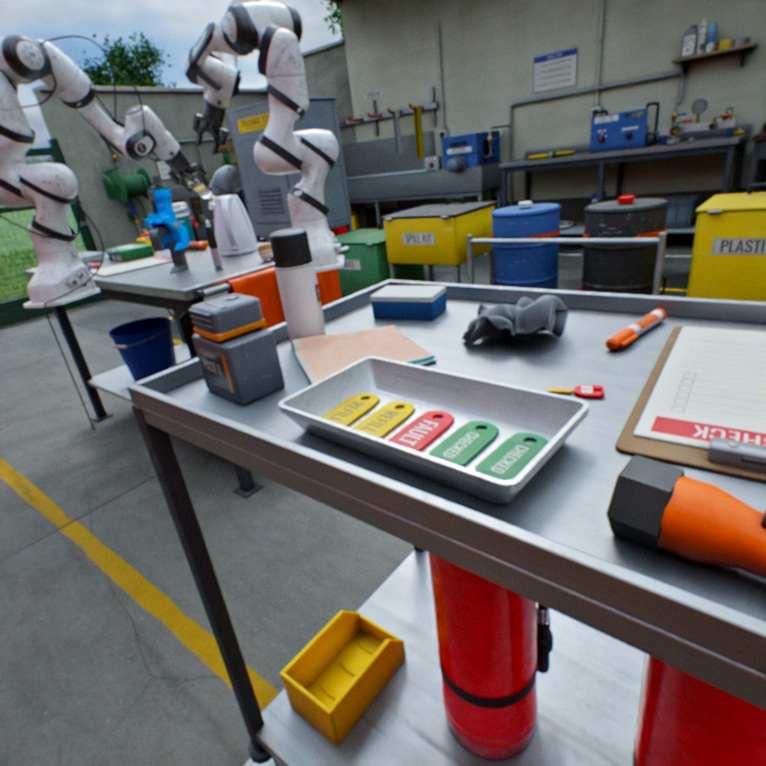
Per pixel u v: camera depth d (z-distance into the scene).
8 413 2.932
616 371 0.562
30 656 1.360
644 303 0.709
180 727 1.133
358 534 1.629
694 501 0.296
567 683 0.912
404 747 0.848
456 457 0.431
